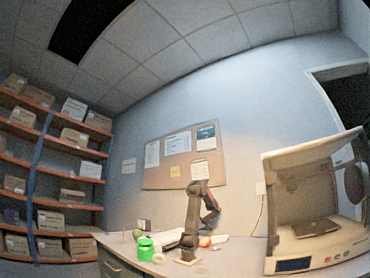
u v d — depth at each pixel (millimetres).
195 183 738
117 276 449
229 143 1024
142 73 1593
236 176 909
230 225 796
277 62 934
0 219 463
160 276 318
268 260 247
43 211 1004
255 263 326
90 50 1117
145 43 1168
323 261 130
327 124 586
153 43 1178
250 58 1131
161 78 1701
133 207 1401
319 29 590
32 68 1025
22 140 1222
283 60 897
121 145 1964
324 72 638
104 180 1987
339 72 549
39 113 1339
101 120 2075
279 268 210
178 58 1395
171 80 1743
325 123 598
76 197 1470
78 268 880
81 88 1682
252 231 692
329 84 1299
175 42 1180
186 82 1573
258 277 228
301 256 191
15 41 497
